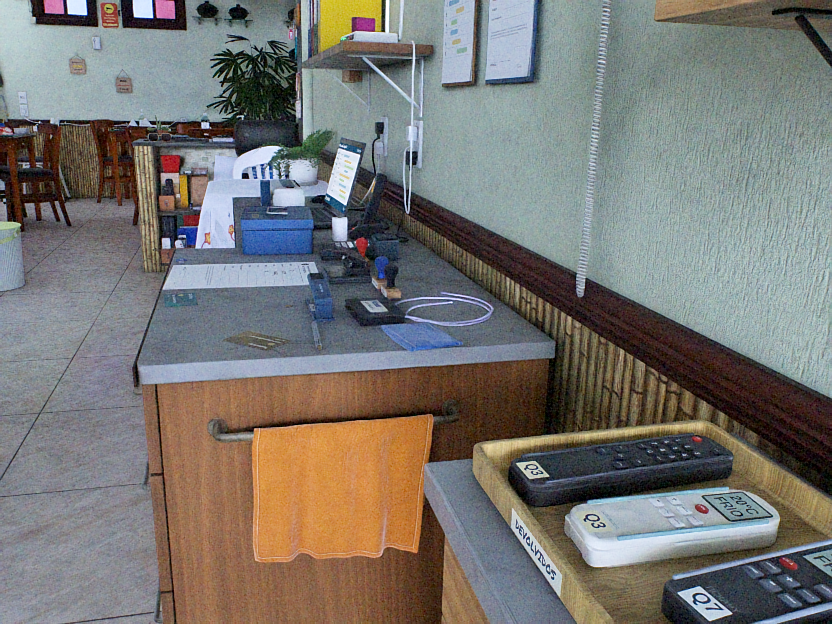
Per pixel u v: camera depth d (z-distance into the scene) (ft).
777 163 2.189
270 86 25.714
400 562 3.759
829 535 1.703
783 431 2.136
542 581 1.552
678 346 2.605
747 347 2.356
